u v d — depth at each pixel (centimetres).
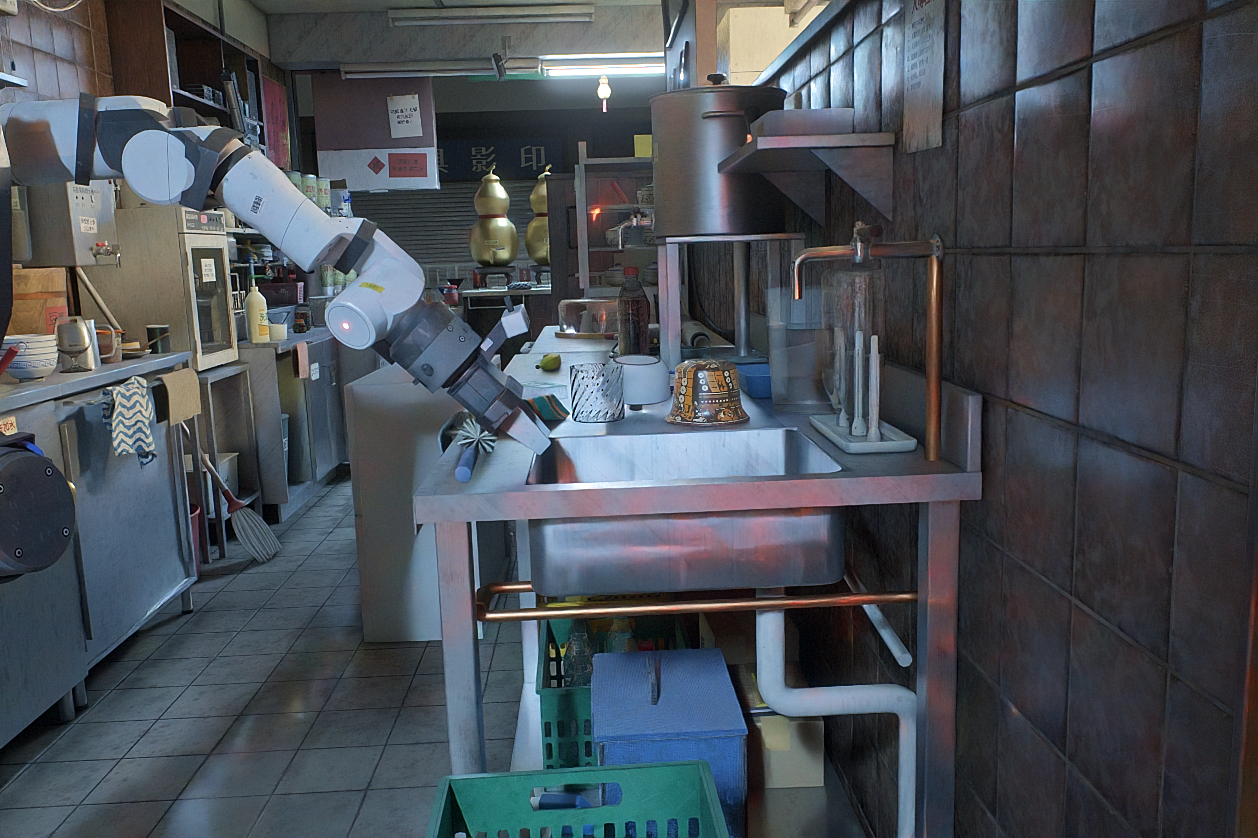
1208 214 69.4
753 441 142.2
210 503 395.4
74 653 251.3
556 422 153.1
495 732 241.7
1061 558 93.6
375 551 296.6
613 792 142.6
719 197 185.6
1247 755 67.5
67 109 111.0
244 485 437.5
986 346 109.5
